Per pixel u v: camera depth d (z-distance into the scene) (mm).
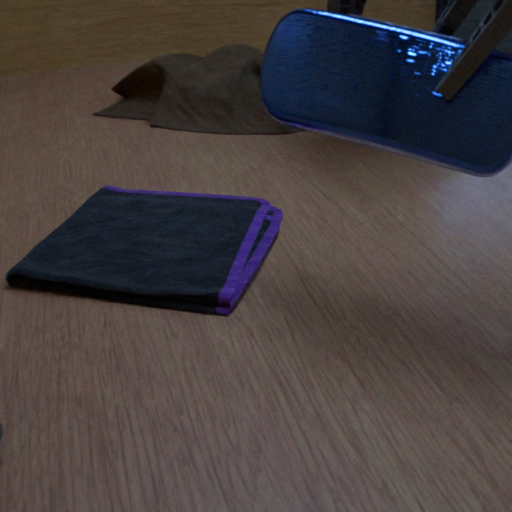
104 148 762
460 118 358
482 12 2373
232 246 522
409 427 353
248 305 464
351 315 451
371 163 705
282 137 783
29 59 1143
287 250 535
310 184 654
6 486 314
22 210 613
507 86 350
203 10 1183
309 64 387
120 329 440
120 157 733
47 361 409
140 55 1191
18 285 488
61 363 407
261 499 311
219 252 513
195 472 327
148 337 432
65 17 1128
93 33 1153
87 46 1160
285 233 561
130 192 632
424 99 363
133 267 495
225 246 522
